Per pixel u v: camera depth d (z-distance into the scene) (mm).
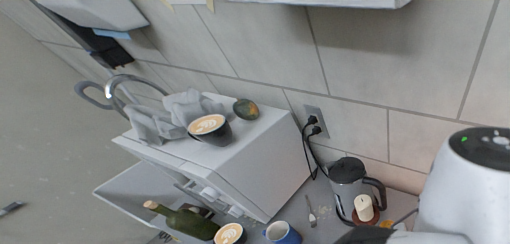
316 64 470
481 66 343
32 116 1055
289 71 519
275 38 458
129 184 955
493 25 296
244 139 517
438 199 136
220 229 607
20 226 1127
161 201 1083
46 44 996
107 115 1275
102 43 692
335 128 629
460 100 403
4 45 938
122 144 528
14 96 997
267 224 679
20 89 1004
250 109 540
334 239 636
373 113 520
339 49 418
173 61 686
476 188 104
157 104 1047
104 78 1050
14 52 963
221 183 481
